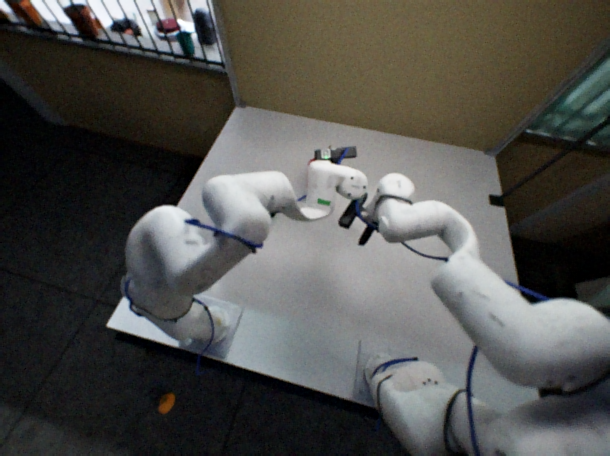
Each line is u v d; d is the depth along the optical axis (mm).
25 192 2161
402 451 1385
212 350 807
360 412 748
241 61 1196
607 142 1205
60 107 2357
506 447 267
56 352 1578
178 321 560
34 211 2071
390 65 1044
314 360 809
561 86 936
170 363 1563
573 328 264
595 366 253
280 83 1245
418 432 394
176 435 1395
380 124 1306
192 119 1986
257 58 1163
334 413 1460
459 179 1194
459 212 1102
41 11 2156
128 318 857
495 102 1068
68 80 1996
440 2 835
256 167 1201
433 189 1161
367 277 948
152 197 2167
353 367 802
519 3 791
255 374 789
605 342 256
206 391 1497
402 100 1163
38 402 1453
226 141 1281
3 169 2277
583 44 838
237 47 1141
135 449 1362
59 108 2376
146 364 1558
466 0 815
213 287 916
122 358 1570
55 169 2291
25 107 2693
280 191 453
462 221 429
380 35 960
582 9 769
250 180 419
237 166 1201
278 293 911
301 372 792
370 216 575
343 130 1342
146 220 399
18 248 1910
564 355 250
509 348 269
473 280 325
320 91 1228
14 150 2391
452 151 1284
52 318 1674
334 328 857
